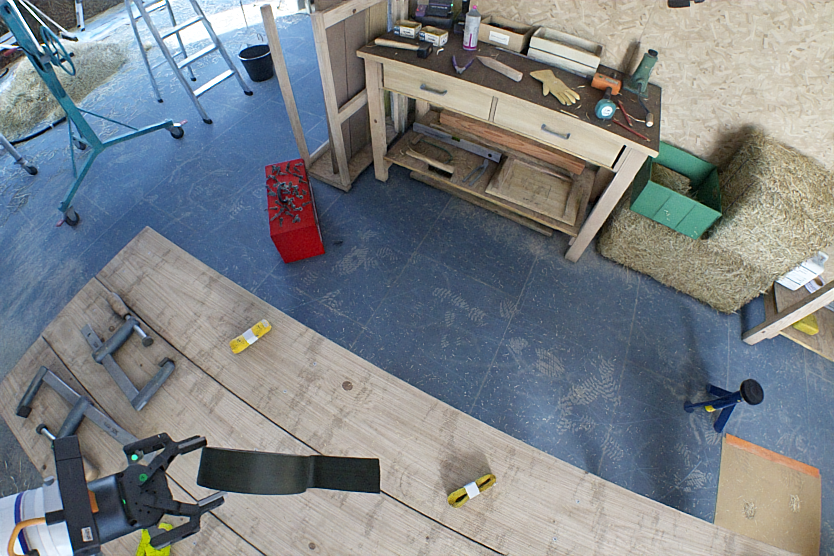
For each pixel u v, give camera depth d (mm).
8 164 2088
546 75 1356
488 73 1373
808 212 1146
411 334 1568
